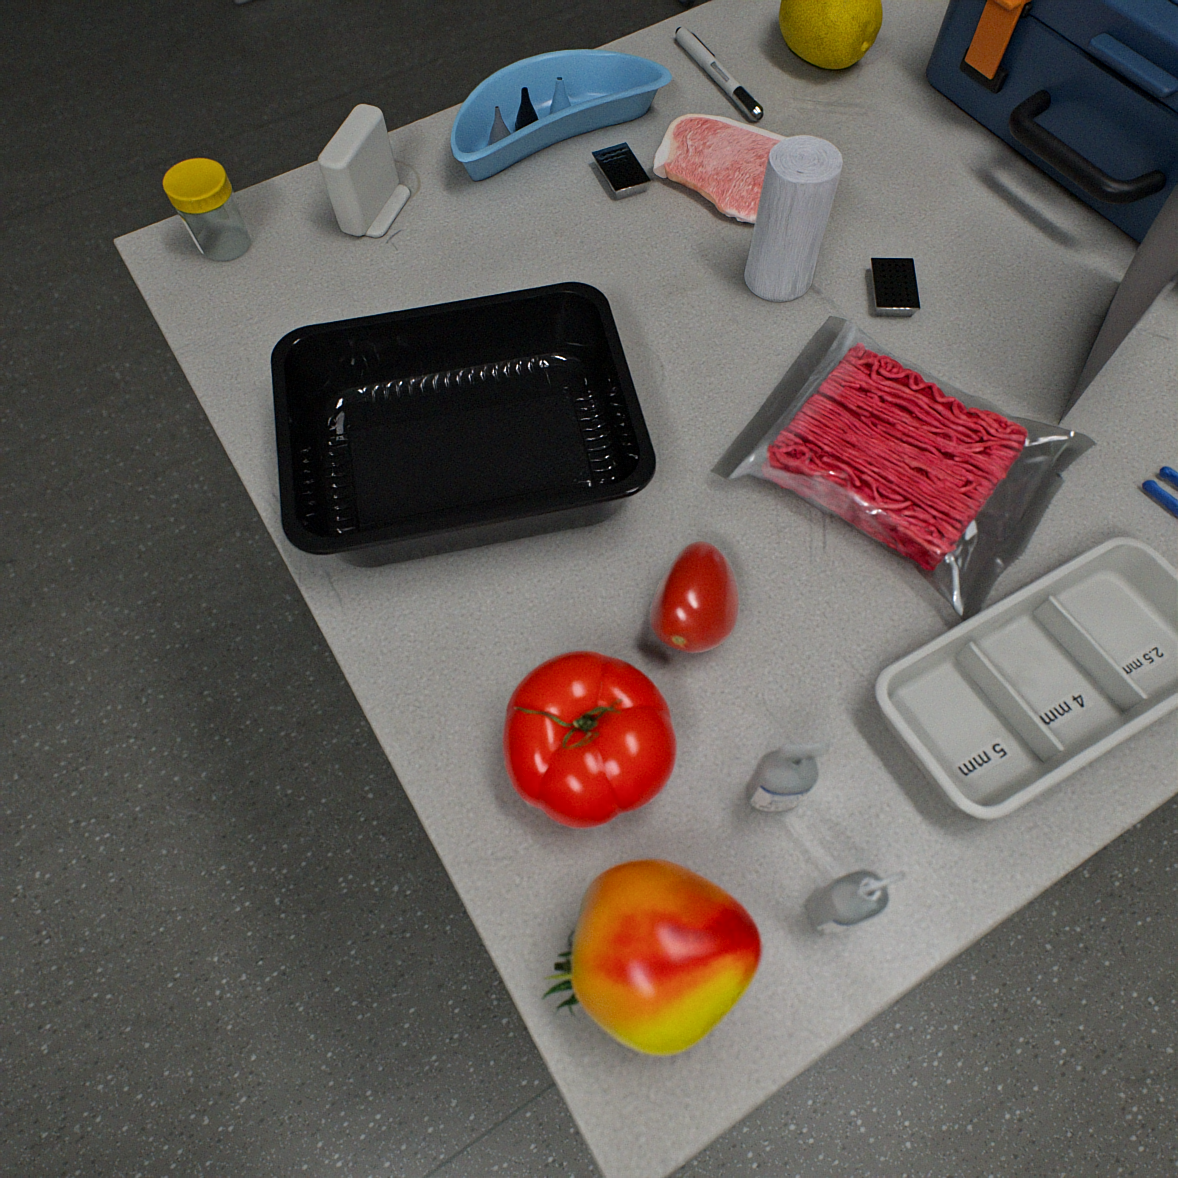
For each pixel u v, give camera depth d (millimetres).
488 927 455
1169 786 482
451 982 1176
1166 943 1183
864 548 554
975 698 504
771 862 467
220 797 1298
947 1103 1103
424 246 687
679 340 637
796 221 589
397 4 2206
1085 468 578
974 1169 1072
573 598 542
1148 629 522
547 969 446
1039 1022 1142
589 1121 416
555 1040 431
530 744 443
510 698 469
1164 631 521
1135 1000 1152
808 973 443
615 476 581
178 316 658
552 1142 1092
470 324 593
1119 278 654
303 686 1375
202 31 2167
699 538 560
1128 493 569
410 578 551
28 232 1856
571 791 434
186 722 1352
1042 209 689
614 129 746
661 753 443
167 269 680
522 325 603
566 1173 1077
